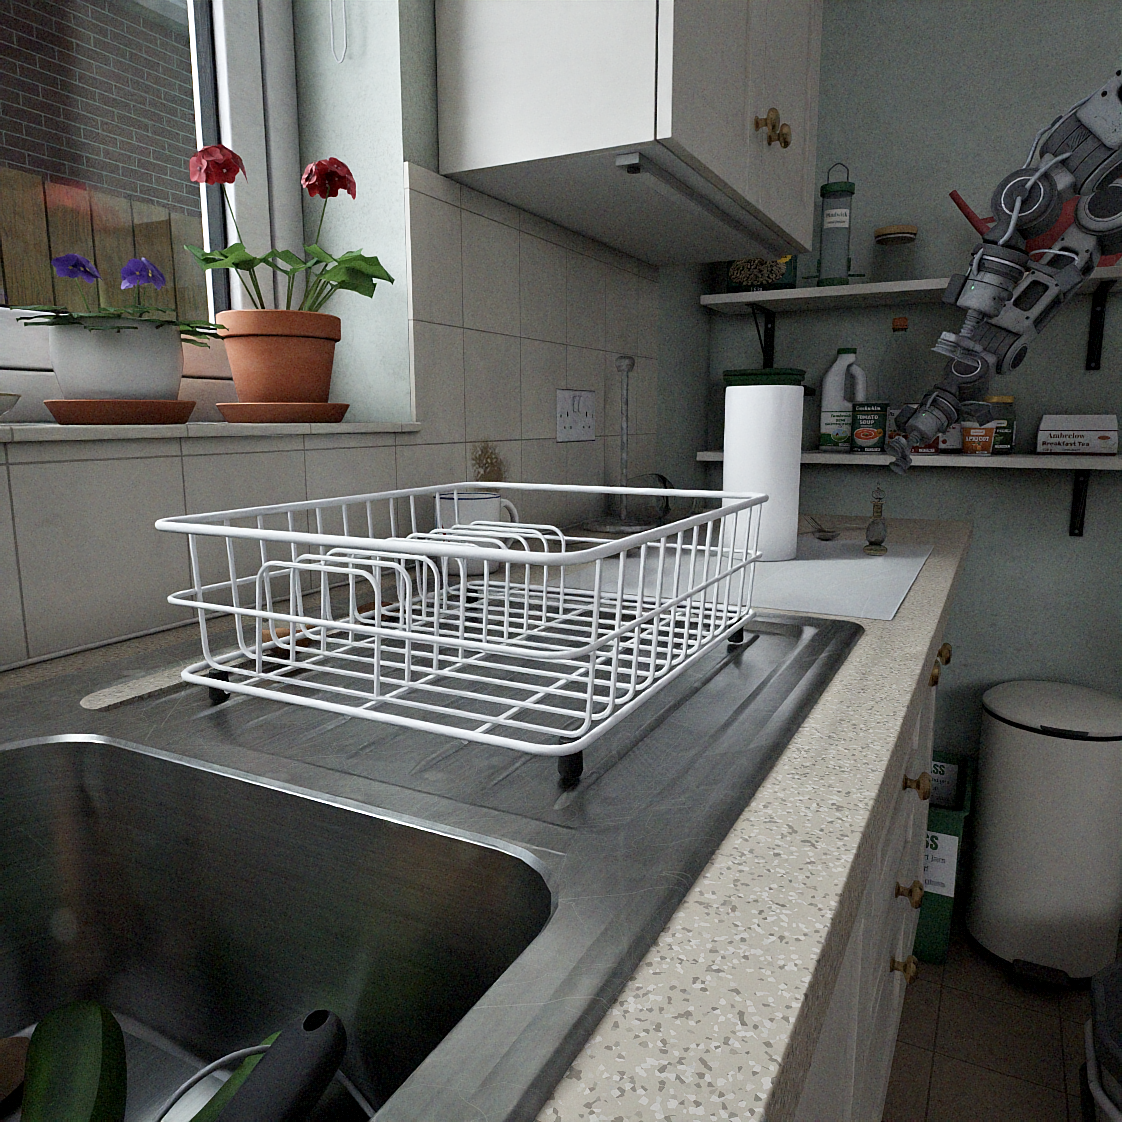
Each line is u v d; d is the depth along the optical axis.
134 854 0.495
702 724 0.536
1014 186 0.995
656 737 0.514
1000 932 1.700
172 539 0.762
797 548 1.218
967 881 1.970
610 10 0.941
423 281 1.053
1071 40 1.662
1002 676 1.888
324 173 0.916
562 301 1.377
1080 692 1.679
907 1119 1.344
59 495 0.667
